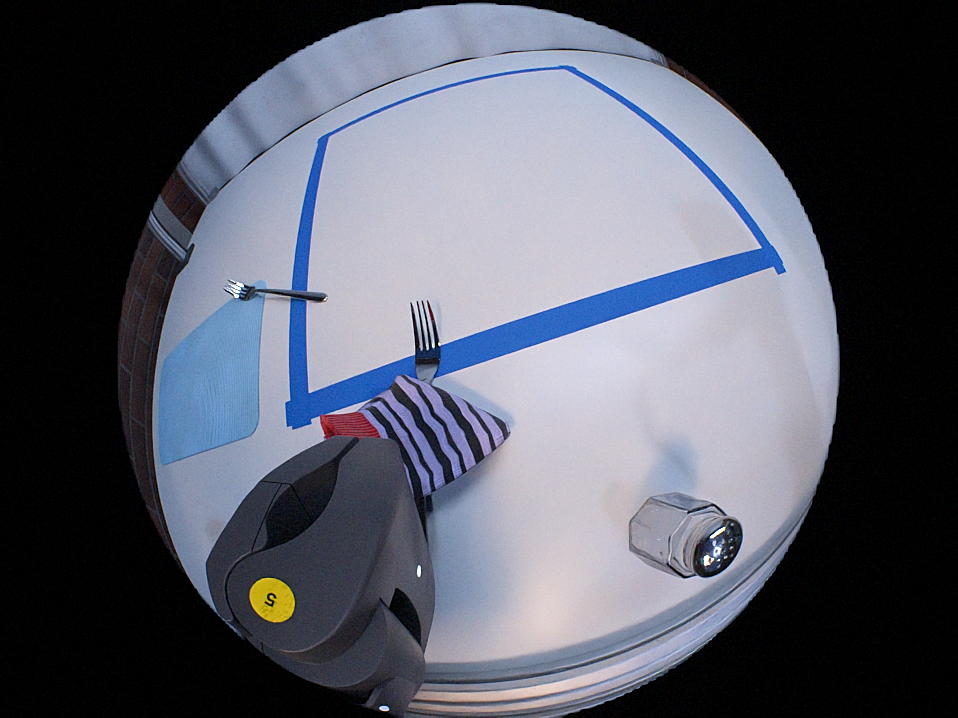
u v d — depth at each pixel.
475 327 0.264
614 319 0.242
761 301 0.215
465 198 0.318
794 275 0.209
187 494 0.281
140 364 0.465
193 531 0.260
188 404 0.323
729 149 0.284
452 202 0.320
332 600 0.065
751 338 0.209
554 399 0.233
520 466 0.222
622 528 0.192
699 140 0.297
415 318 0.258
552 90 0.386
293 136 0.555
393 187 0.352
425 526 0.216
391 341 0.277
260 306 0.335
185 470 0.294
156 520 0.317
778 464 0.167
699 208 0.259
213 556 0.066
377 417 0.212
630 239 0.263
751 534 0.156
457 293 0.279
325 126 0.512
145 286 0.491
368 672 0.052
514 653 0.171
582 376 0.234
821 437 0.148
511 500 0.215
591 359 0.236
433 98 0.441
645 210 0.270
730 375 0.205
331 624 0.057
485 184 0.320
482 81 0.440
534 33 0.441
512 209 0.300
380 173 0.372
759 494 0.166
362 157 0.402
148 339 0.517
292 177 0.446
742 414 0.193
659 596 0.164
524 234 0.286
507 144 0.341
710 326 0.222
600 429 0.219
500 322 0.261
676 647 0.113
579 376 0.234
